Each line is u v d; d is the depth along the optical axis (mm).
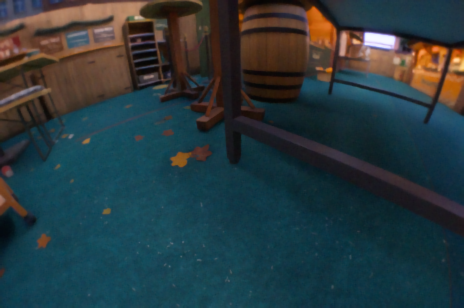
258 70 1259
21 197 393
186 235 382
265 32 1060
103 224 383
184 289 254
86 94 1917
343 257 281
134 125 1092
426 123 935
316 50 3199
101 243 326
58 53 1588
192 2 1129
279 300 226
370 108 1289
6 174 473
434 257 171
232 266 306
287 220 409
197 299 236
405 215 321
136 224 401
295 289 242
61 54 1633
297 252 321
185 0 1054
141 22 2145
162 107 1445
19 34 961
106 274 252
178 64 1567
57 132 1120
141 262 301
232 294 247
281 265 298
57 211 387
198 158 697
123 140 887
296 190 508
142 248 336
